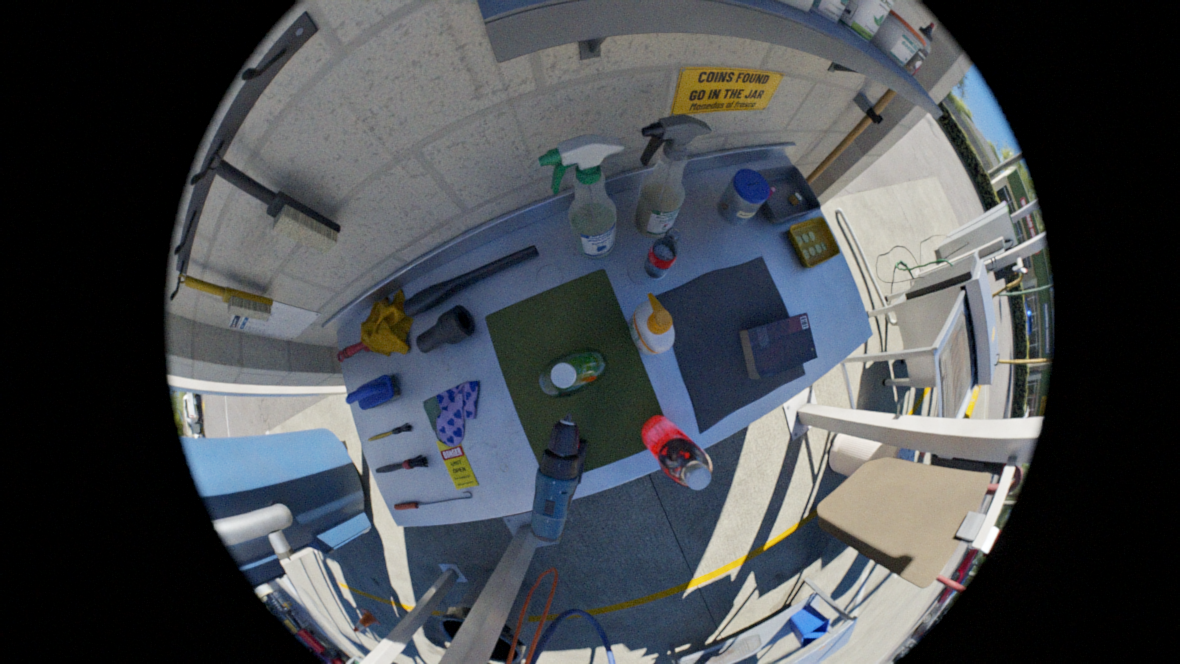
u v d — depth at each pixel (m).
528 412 0.533
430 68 0.180
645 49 0.263
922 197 1.762
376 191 0.304
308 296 0.382
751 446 1.367
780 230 0.604
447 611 0.709
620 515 1.308
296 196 0.190
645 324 0.400
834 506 0.610
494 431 0.529
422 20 0.112
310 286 0.364
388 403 0.532
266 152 0.089
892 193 1.711
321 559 1.003
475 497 0.502
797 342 0.520
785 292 0.579
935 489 0.279
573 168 0.494
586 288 0.573
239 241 0.126
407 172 0.312
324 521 0.716
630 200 0.610
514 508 0.501
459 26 0.145
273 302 0.293
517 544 1.060
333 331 0.574
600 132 0.420
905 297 1.127
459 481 0.506
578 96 0.325
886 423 0.695
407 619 0.554
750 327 0.563
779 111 0.448
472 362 0.551
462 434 0.523
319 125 0.138
